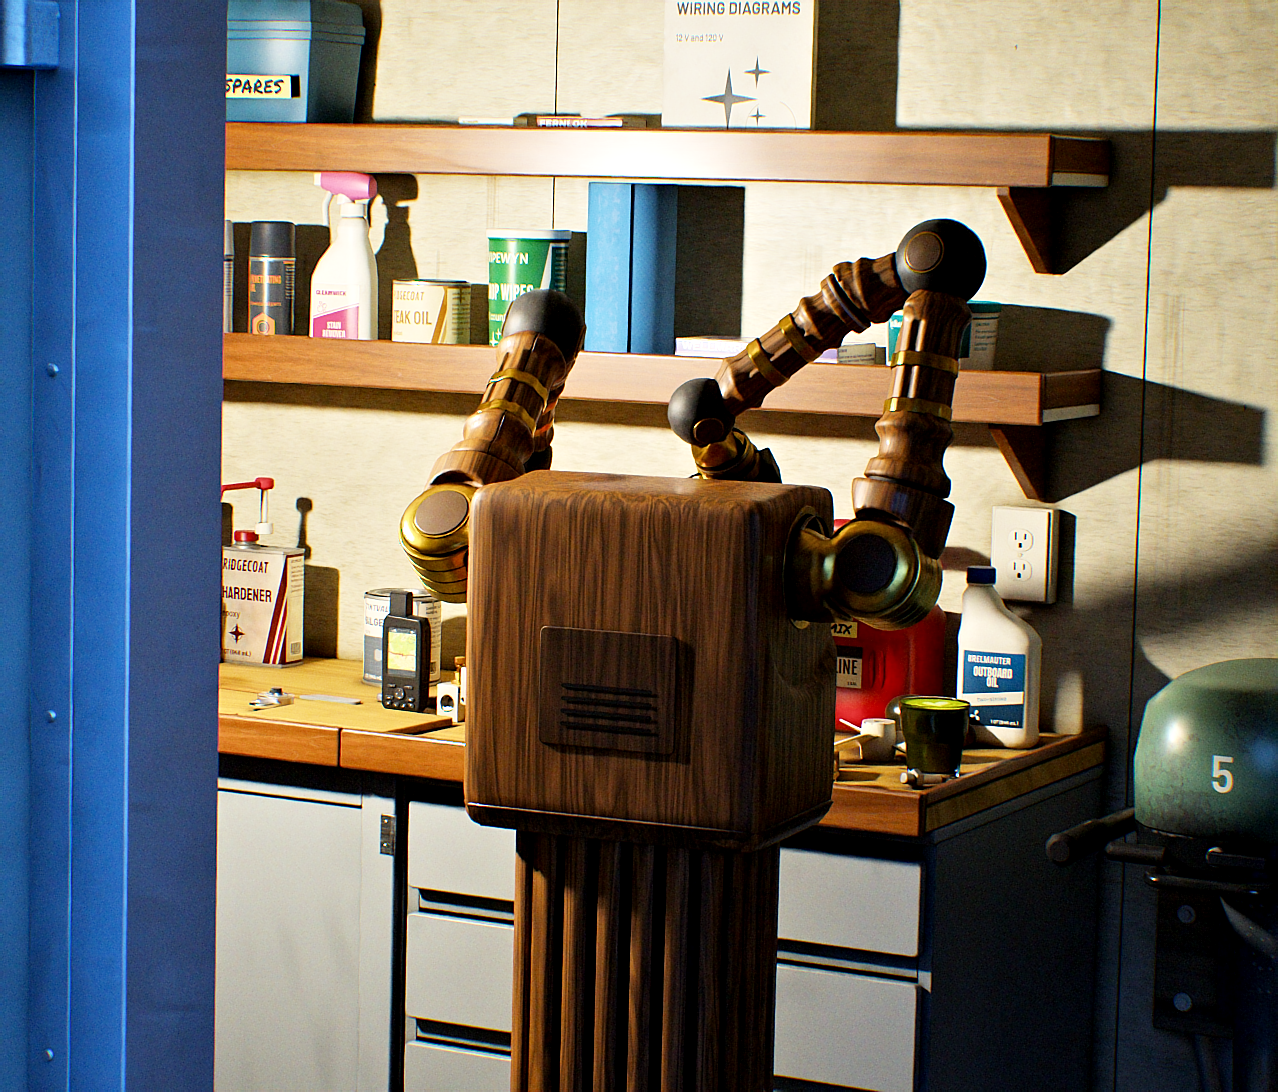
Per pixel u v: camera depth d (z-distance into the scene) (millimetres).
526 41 4622
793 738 3377
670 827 3334
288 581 4725
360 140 4510
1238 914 3857
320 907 4216
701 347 4349
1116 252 4244
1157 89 4201
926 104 4349
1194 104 4180
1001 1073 4058
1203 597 4226
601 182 4403
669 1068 3379
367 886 4173
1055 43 4259
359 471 4808
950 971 3887
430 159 4461
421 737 4069
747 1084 3438
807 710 3410
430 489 3551
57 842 1932
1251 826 3679
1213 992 4083
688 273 4532
